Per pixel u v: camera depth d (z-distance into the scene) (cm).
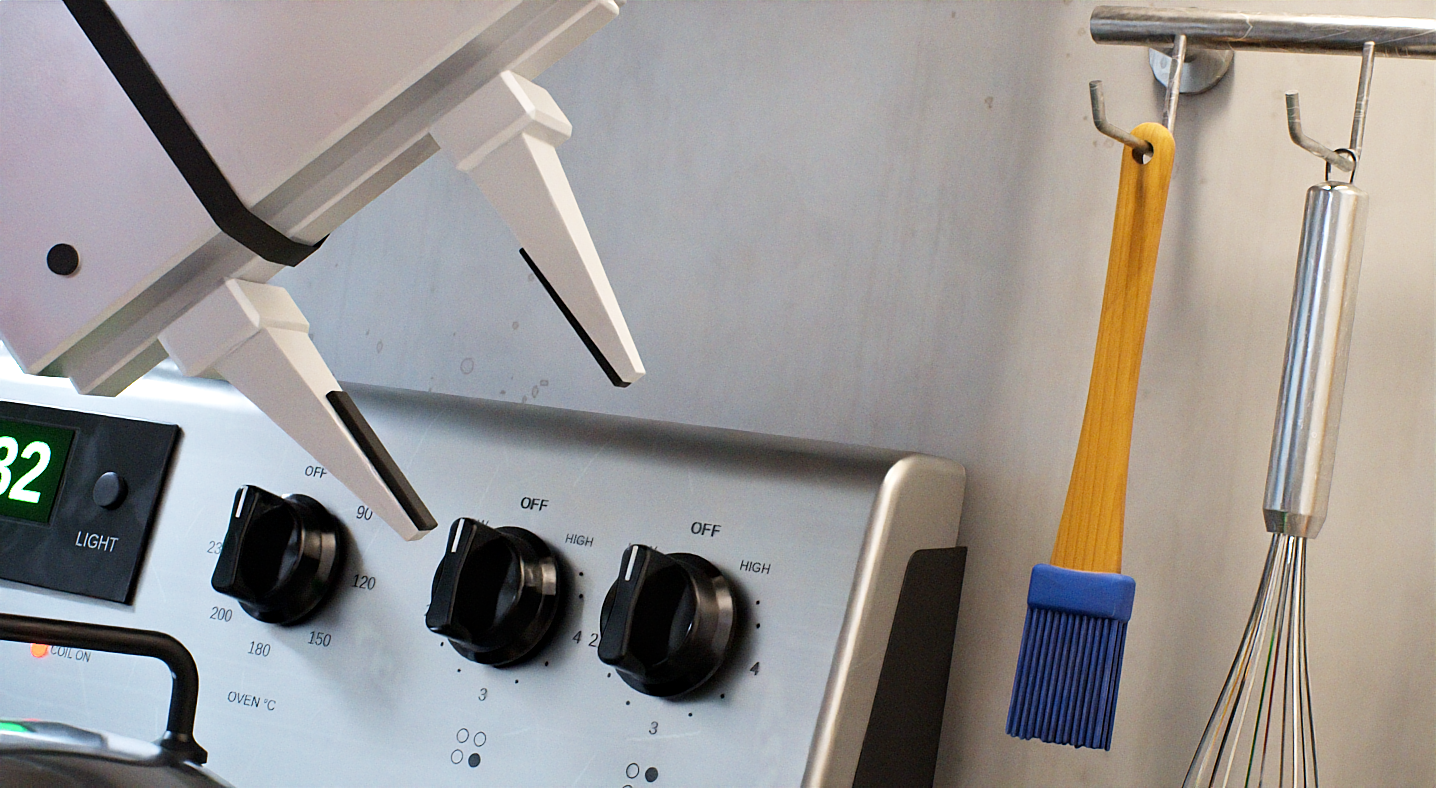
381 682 116.0
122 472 126.2
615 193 124.6
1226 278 108.9
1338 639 104.9
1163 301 110.2
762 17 121.5
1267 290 107.9
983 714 112.4
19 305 58.6
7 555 128.4
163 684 121.9
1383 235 105.6
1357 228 99.3
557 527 113.8
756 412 119.5
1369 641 104.2
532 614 111.6
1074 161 112.9
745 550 109.0
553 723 111.2
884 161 117.5
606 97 125.4
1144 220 103.4
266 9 57.9
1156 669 108.7
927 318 115.7
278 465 122.1
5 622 99.9
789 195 119.8
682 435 112.8
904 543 107.6
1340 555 105.2
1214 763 107.0
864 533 106.6
